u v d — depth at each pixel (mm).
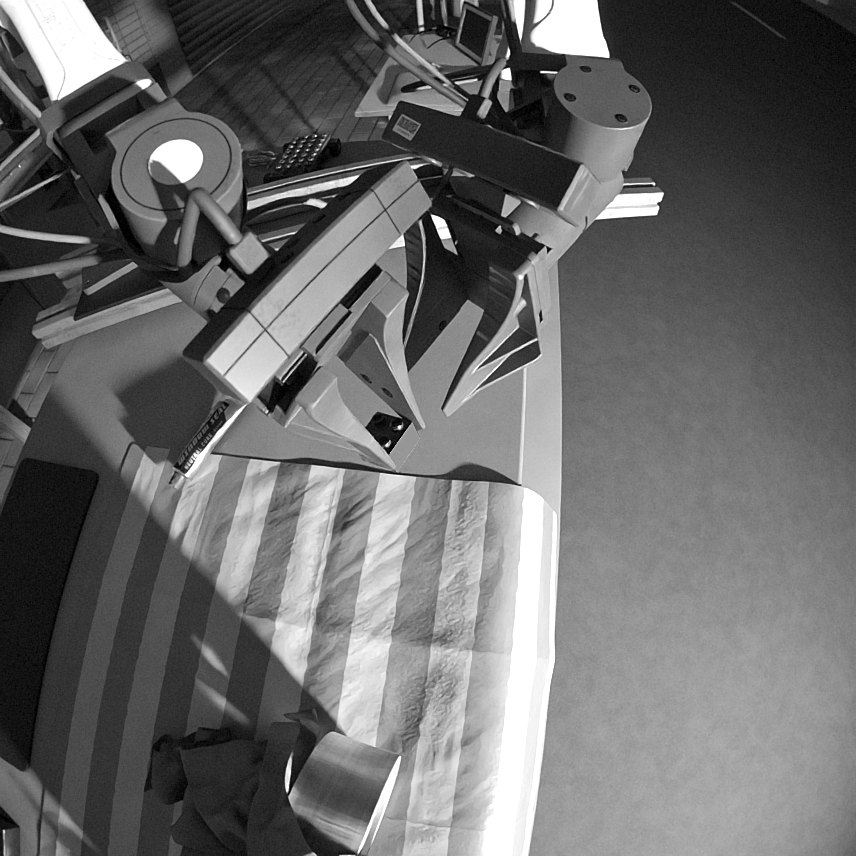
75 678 347
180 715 336
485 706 332
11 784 288
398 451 325
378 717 336
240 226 218
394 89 1167
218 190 169
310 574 392
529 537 405
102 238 202
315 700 342
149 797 299
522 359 327
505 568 383
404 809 299
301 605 380
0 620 369
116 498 434
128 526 420
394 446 320
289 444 453
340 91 2411
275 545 405
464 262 309
